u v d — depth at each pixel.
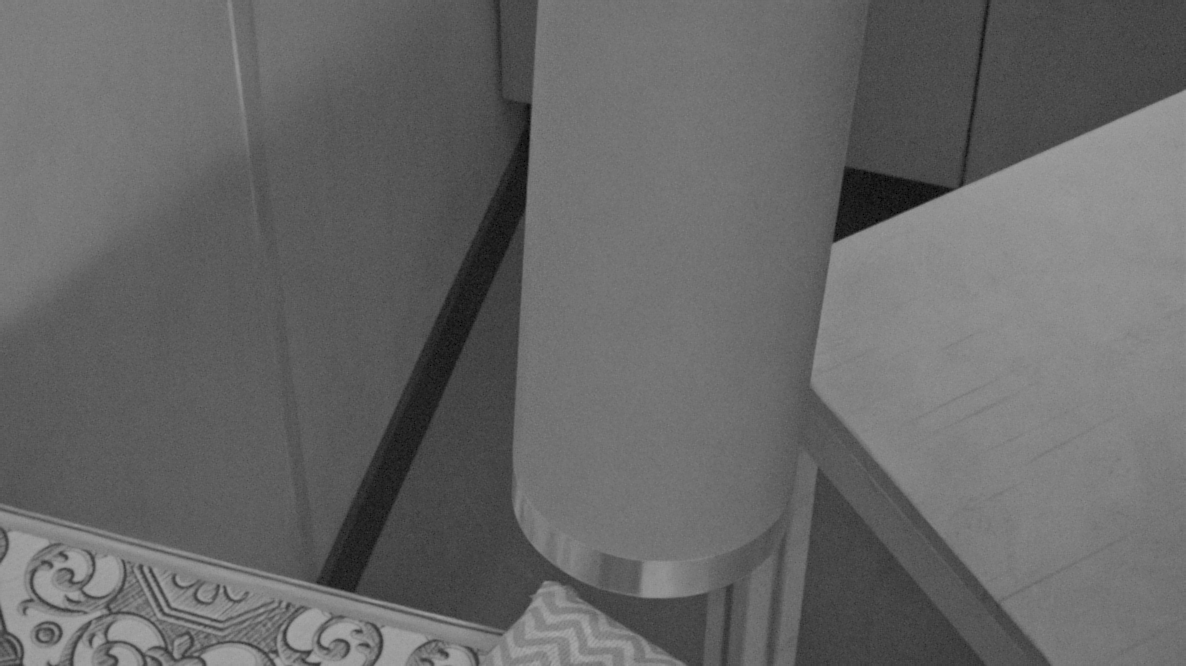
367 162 1.747
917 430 1.175
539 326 0.581
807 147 0.535
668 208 0.535
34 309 1.234
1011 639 1.107
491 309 2.139
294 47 1.540
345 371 1.803
